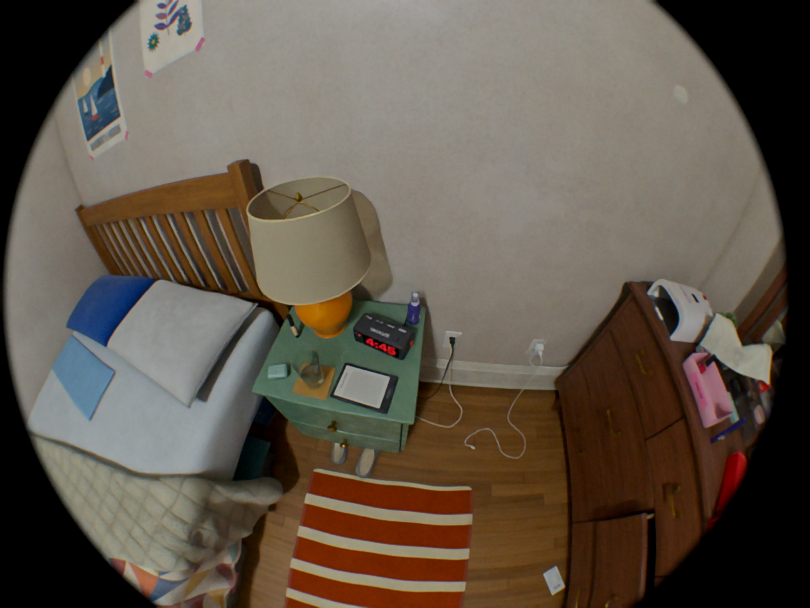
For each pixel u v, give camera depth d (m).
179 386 0.581
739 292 0.432
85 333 0.691
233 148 0.627
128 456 0.467
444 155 0.595
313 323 0.705
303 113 0.553
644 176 0.490
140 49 0.335
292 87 0.503
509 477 0.978
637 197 0.538
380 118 0.550
